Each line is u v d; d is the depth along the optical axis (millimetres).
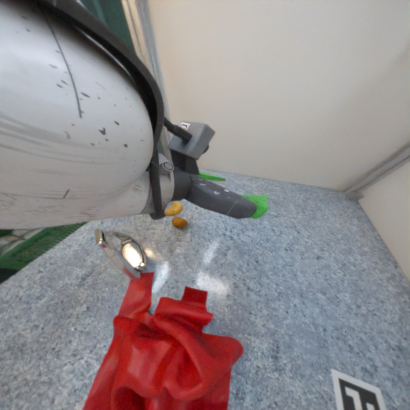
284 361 249
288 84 415
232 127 564
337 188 652
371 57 335
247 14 337
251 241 437
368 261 393
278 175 689
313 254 406
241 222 496
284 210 546
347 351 259
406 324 290
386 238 438
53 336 269
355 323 290
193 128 118
